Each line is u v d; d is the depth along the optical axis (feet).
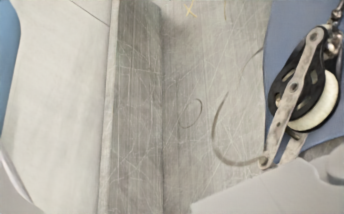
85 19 2.623
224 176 2.080
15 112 2.059
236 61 2.330
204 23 2.625
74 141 2.200
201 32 2.609
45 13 2.444
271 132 1.843
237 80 2.271
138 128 2.373
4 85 1.433
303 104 1.832
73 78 2.371
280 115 1.845
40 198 1.952
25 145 2.019
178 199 2.206
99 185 2.133
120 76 2.457
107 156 2.180
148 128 2.419
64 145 2.153
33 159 2.014
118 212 2.060
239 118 2.162
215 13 2.596
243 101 2.189
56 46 2.392
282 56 2.135
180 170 2.277
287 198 0.273
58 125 2.181
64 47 2.425
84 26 2.592
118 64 2.488
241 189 0.301
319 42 1.865
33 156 2.020
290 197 0.273
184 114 2.424
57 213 1.972
